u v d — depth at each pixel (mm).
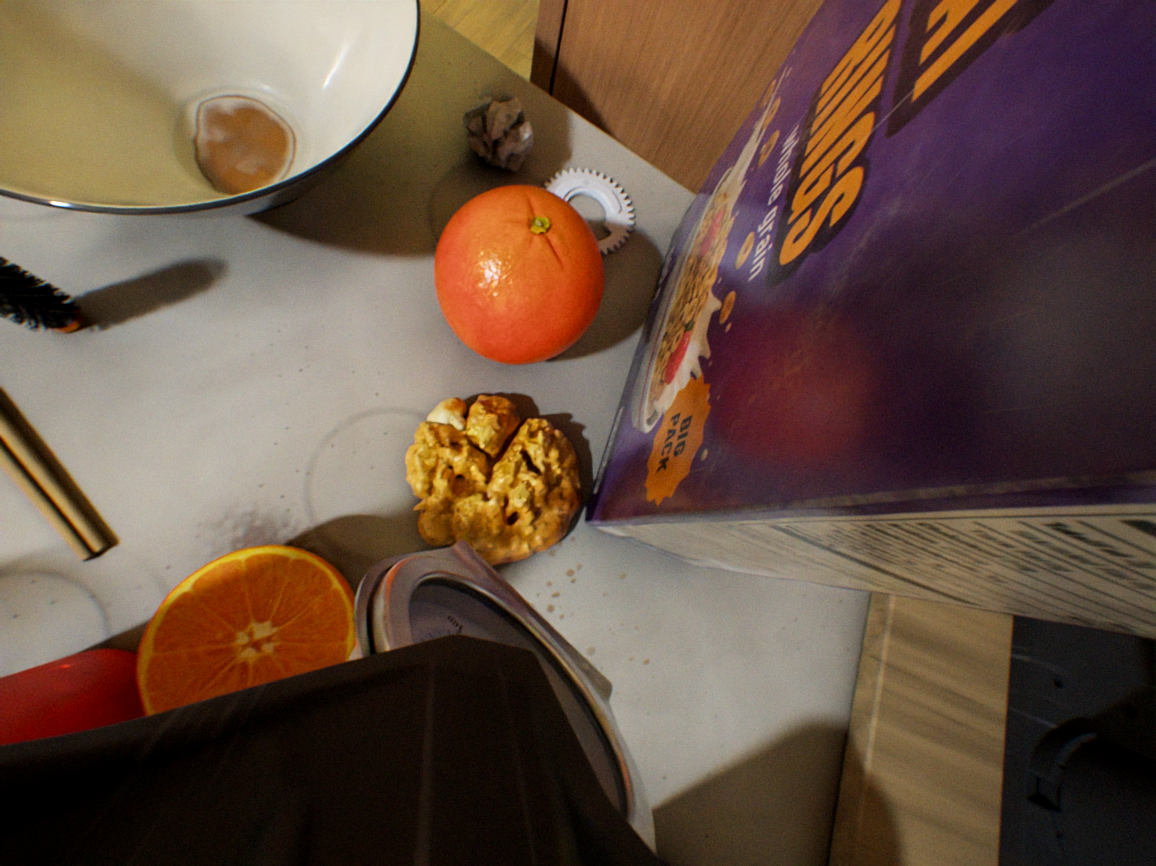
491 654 60
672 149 343
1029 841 226
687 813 225
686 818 225
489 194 201
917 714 240
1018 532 57
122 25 225
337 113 238
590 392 262
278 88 253
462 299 199
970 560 74
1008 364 54
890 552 86
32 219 229
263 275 243
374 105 203
